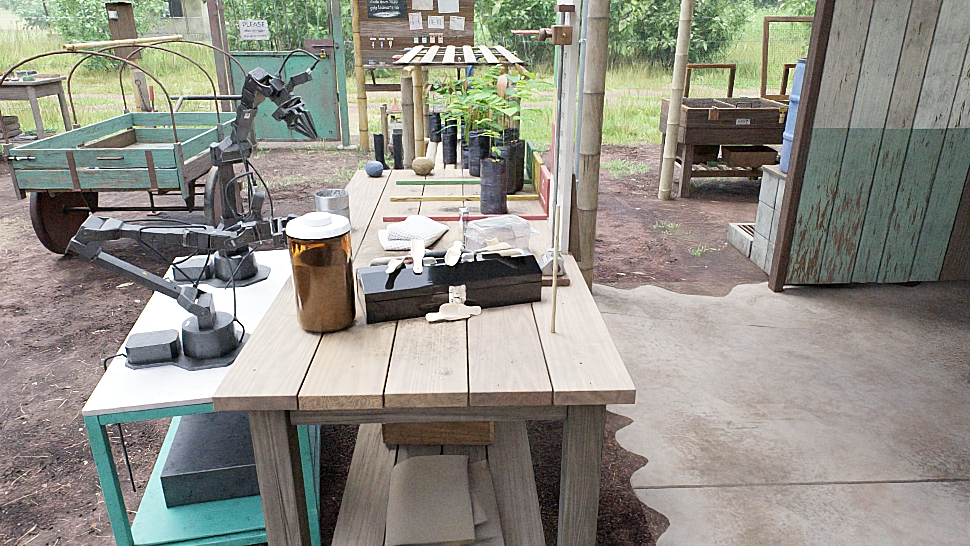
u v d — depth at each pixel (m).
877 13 3.109
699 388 2.691
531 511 1.742
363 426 2.100
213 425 1.898
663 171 5.365
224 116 4.889
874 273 3.599
